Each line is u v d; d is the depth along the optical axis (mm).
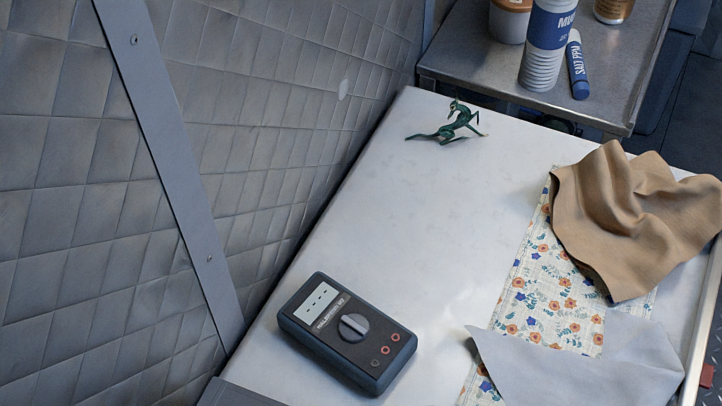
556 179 983
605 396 838
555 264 953
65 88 489
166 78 586
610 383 844
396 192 1032
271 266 940
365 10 944
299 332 864
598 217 983
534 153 1076
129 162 582
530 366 862
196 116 650
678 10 1928
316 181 987
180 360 788
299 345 887
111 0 498
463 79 1218
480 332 875
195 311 781
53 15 458
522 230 991
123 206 595
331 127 971
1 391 533
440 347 885
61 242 539
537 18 1093
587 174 991
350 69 964
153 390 754
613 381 844
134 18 526
